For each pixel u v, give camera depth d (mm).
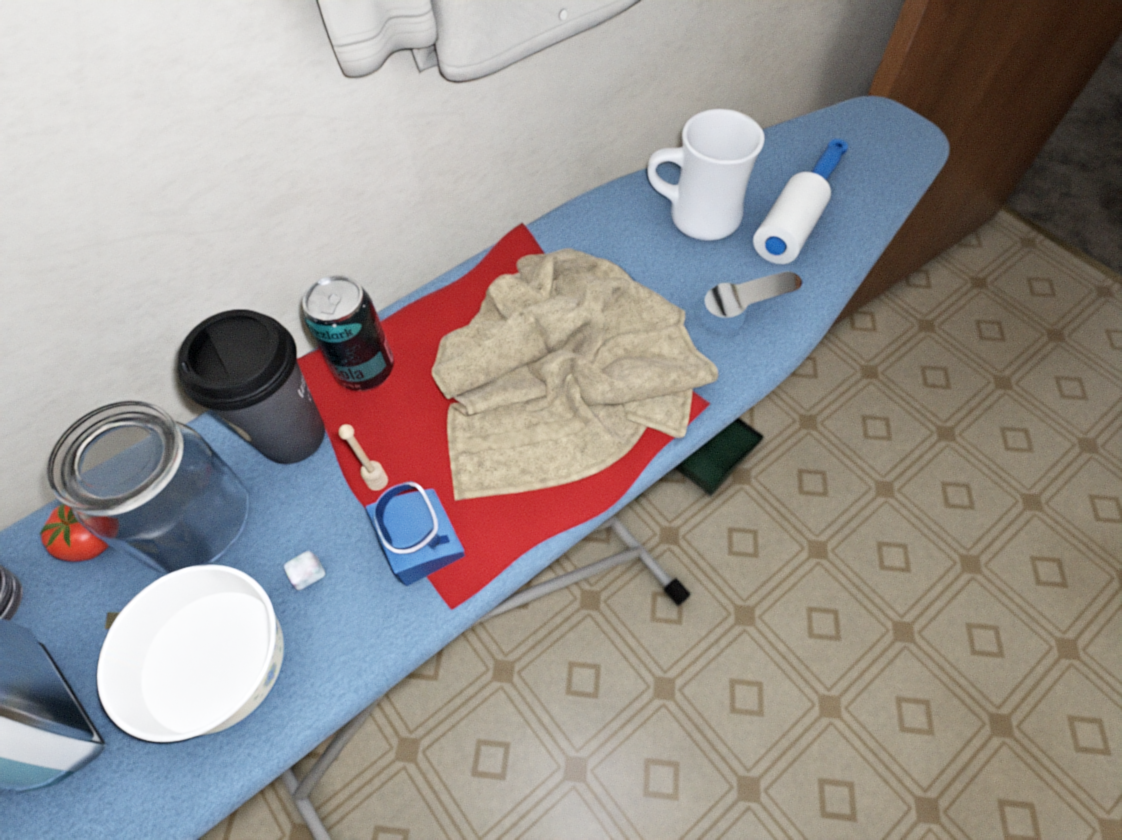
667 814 1319
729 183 797
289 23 611
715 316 782
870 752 1368
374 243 844
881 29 1275
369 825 1314
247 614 640
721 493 1639
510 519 691
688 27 941
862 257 856
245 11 582
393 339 800
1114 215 2062
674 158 812
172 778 582
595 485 708
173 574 610
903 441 1703
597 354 742
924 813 1317
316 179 733
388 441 735
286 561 673
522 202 966
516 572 666
